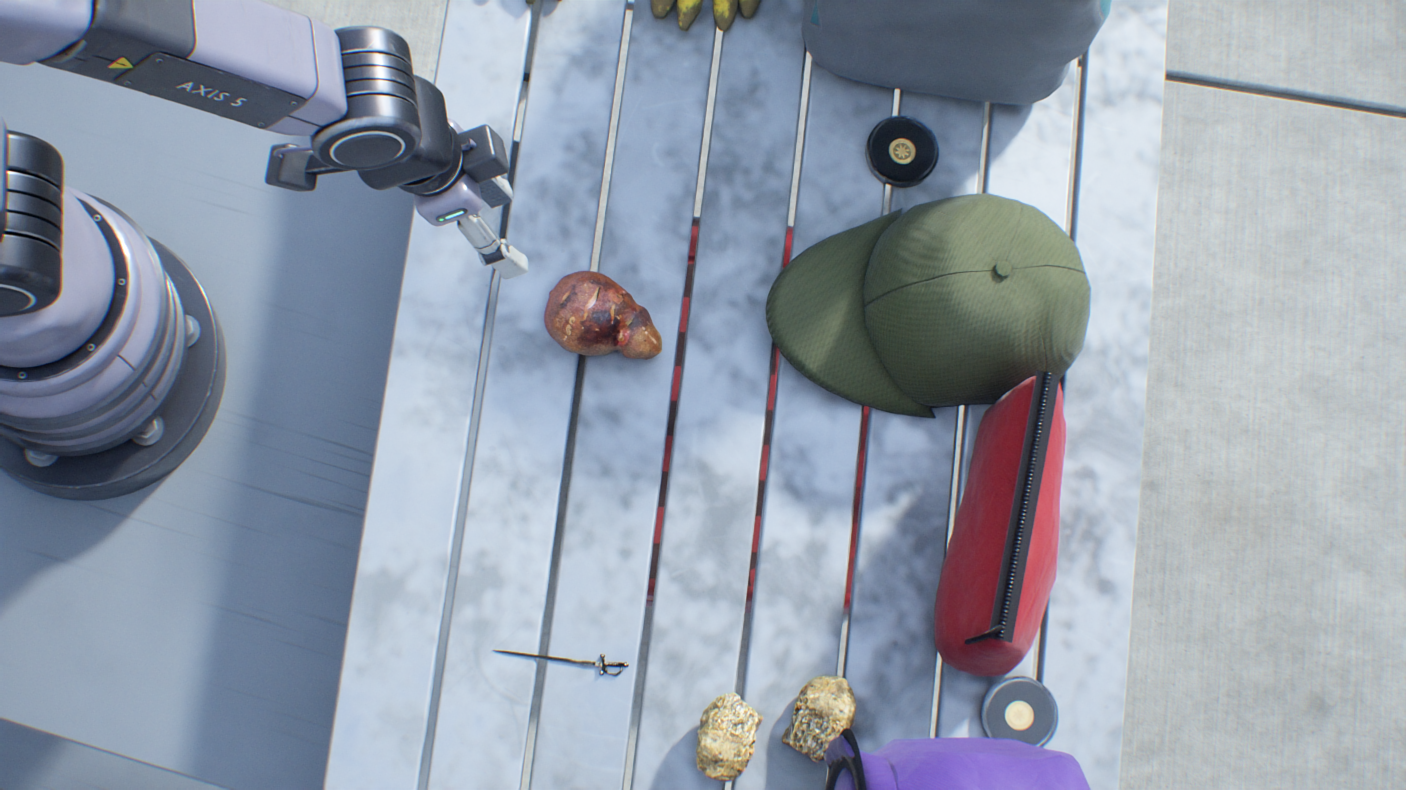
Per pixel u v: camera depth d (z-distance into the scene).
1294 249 2.282
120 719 1.518
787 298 1.490
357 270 1.618
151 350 1.414
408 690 1.427
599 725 1.433
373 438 1.587
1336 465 2.225
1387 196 2.309
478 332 1.494
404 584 1.445
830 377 1.487
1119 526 1.502
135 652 1.531
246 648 1.539
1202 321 2.251
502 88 1.541
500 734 1.425
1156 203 1.566
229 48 1.005
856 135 1.557
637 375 1.496
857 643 1.463
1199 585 2.178
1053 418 1.415
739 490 1.483
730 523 1.476
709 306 1.514
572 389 1.490
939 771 1.116
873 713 1.452
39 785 2.008
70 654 1.526
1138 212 1.563
